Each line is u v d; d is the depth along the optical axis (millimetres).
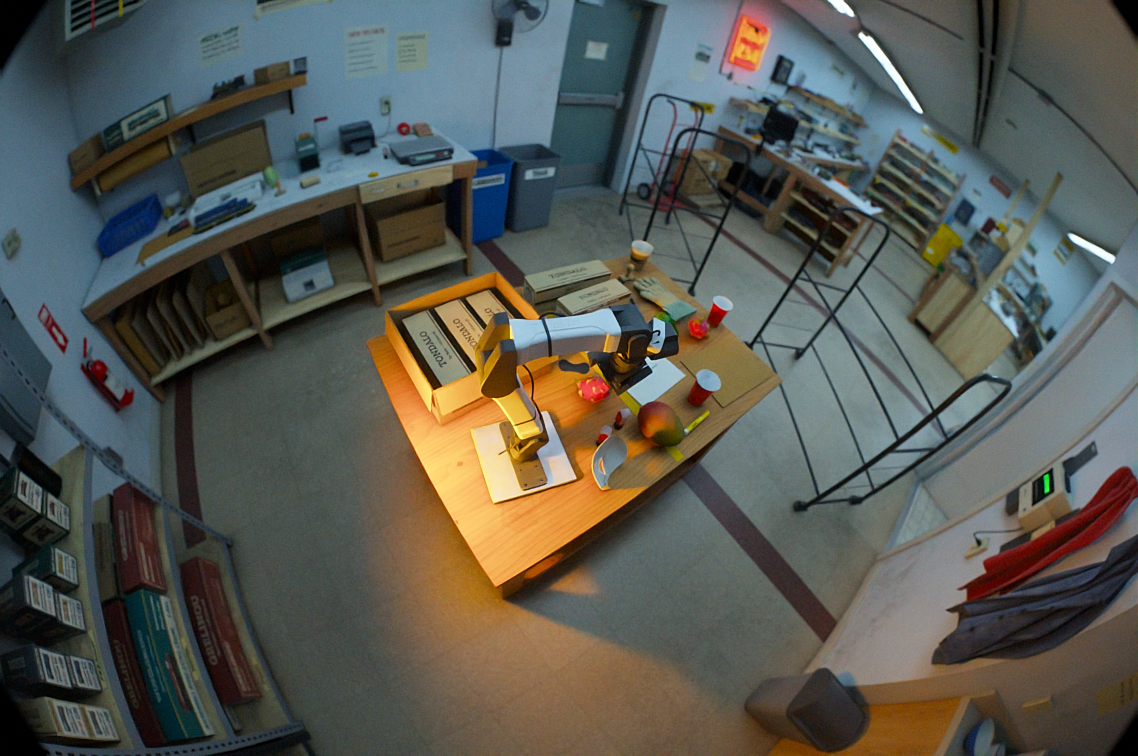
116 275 956
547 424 1041
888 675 834
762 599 1541
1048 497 607
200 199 1291
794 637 1420
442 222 2369
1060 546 456
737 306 2955
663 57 2773
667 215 3578
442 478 904
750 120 4136
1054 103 605
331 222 2307
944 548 1182
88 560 340
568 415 1086
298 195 1478
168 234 1179
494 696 1145
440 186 2680
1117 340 635
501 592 1208
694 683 1268
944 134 4419
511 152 2778
